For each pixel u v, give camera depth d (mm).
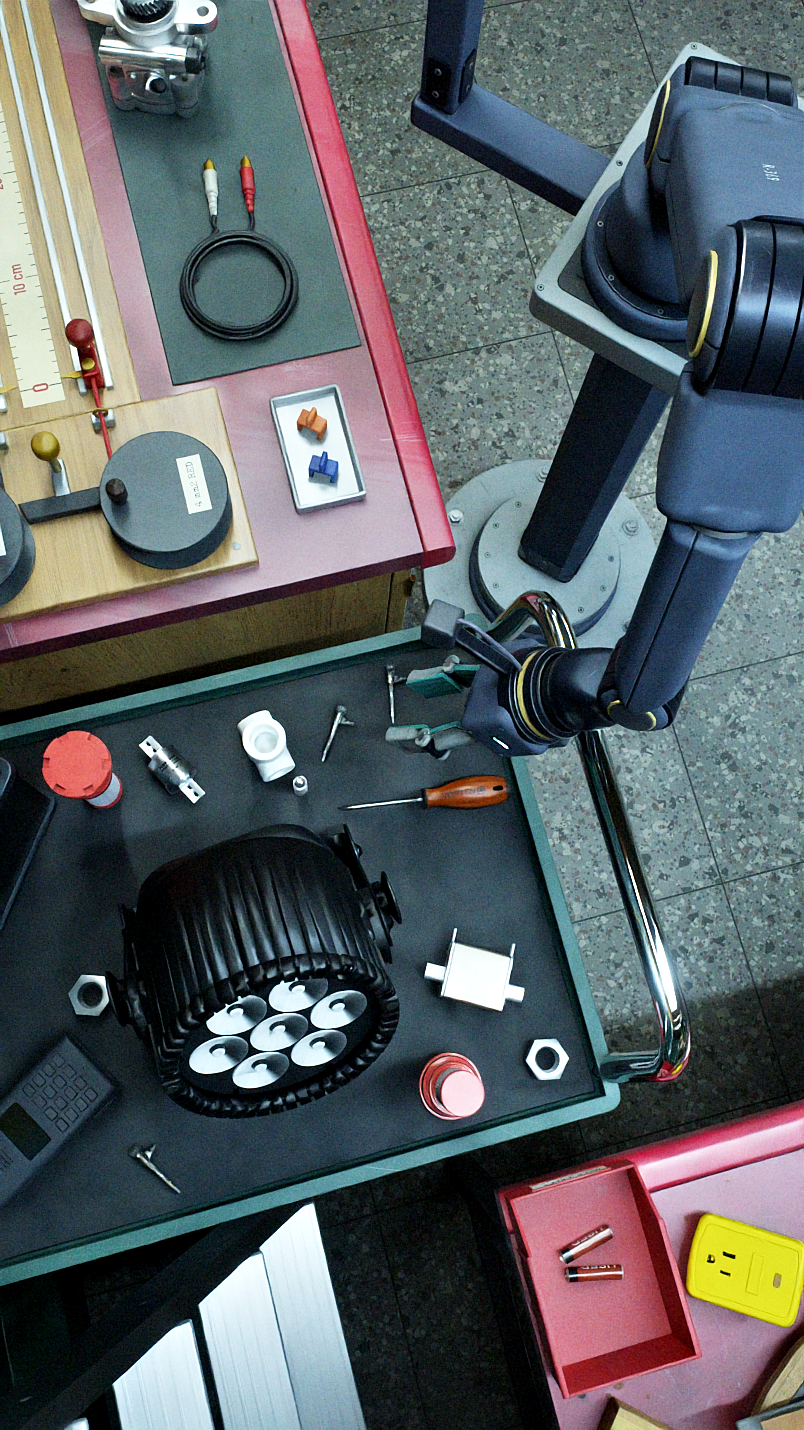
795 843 1883
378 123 2125
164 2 1036
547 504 1647
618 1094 1016
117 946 1037
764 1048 1814
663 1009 904
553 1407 964
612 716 823
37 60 1118
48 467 1040
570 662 852
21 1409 872
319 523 1058
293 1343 1496
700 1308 981
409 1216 1739
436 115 1014
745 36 2200
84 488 1037
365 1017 883
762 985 1834
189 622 1104
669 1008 902
